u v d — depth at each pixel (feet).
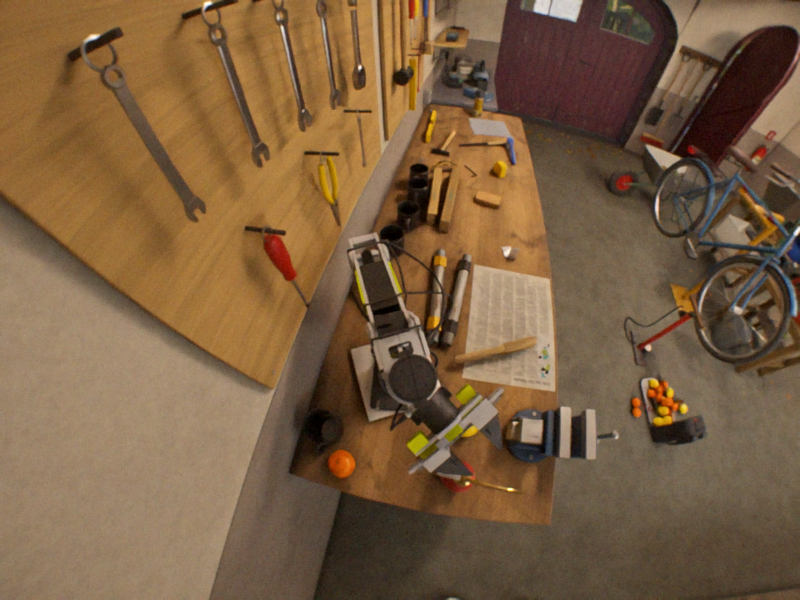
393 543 3.653
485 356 2.499
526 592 3.043
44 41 0.255
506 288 3.054
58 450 0.425
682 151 9.324
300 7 0.994
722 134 6.803
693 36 6.061
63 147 0.363
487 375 2.515
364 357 2.571
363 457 2.121
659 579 2.768
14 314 0.341
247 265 1.213
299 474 2.016
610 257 7.061
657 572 2.846
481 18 8.476
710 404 4.492
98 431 0.553
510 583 3.163
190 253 0.855
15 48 0.219
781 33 3.884
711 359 5.124
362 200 2.926
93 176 0.452
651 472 3.922
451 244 3.416
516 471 2.018
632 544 3.228
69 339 0.478
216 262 1.002
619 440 4.384
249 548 1.407
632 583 2.833
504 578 3.223
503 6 7.854
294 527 2.214
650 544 3.159
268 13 0.830
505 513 1.826
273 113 1.116
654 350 5.415
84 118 0.387
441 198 3.913
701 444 4.033
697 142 8.268
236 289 1.159
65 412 0.457
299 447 2.147
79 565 0.410
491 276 3.146
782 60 4.029
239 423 1.355
